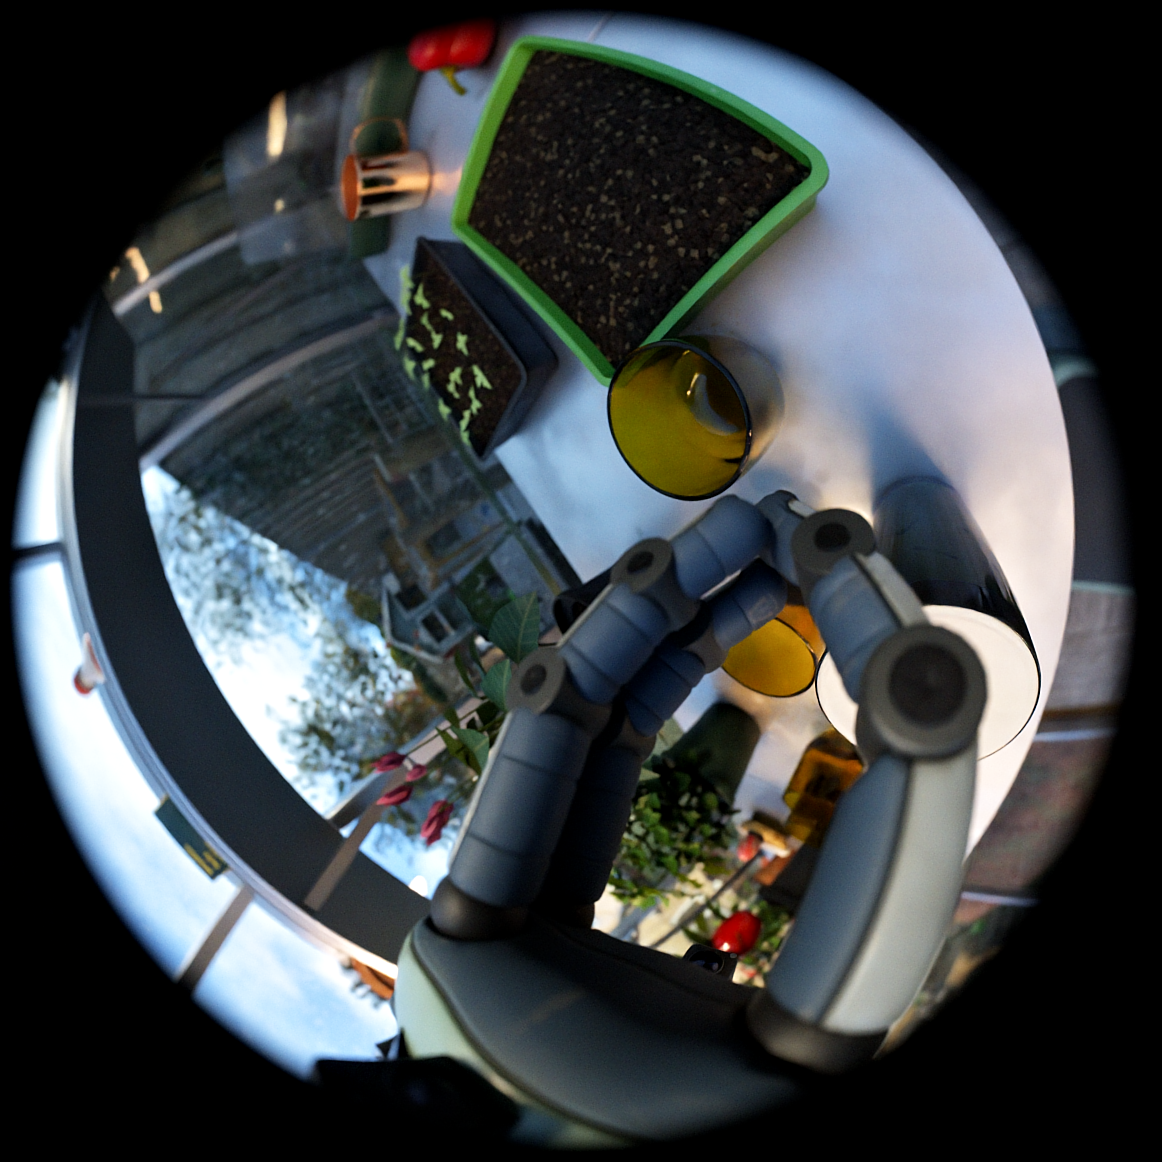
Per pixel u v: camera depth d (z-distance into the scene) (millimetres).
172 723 126
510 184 112
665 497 266
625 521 324
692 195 75
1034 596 59
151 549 177
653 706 73
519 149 86
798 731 295
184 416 210
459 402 326
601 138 66
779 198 55
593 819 59
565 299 164
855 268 69
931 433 89
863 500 141
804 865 276
